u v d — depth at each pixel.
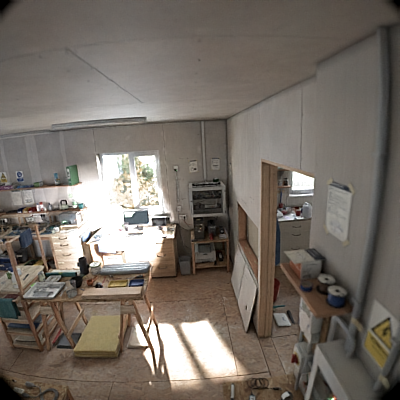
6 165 3.971
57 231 3.763
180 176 4.186
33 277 2.495
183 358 2.405
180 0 0.450
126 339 2.678
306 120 1.270
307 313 1.017
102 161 4.177
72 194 4.162
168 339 2.672
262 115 2.043
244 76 1.137
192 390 2.039
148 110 2.260
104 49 0.679
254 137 2.345
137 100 1.656
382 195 0.641
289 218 3.902
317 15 0.515
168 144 4.046
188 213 4.354
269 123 1.879
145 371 2.253
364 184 0.718
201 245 4.344
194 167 4.159
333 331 0.872
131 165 4.199
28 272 2.594
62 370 2.215
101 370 2.251
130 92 1.362
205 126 4.008
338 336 0.874
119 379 2.155
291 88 1.420
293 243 3.958
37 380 2.046
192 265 4.295
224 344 2.565
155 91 1.388
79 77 0.946
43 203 4.172
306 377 1.152
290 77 1.173
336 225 0.887
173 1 0.452
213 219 4.406
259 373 2.172
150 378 2.173
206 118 3.620
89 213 4.260
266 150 2.001
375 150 0.657
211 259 4.083
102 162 4.182
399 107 0.549
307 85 1.219
